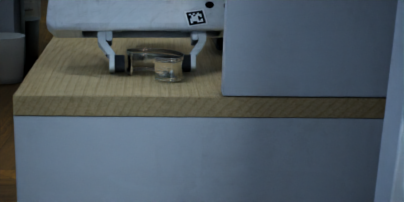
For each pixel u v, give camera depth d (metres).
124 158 0.740
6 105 3.751
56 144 0.732
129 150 0.738
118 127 0.730
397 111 0.422
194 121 0.732
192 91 0.742
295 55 0.716
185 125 0.733
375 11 0.707
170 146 0.739
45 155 0.735
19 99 0.716
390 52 0.720
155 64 0.772
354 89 0.730
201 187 0.754
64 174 0.742
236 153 0.745
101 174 0.744
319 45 0.714
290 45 0.713
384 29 0.713
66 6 0.796
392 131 0.430
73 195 0.750
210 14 0.806
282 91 0.727
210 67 0.851
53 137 0.729
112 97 0.720
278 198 0.762
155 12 0.802
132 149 0.738
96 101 0.720
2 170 2.863
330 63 0.720
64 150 0.734
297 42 0.712
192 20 0.803
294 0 0.699
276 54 0.715
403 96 0.413
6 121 3.485
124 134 0.732
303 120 0.737
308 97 0.732
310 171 0.755
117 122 0.728
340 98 0.733
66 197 0.750
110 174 0.745
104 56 0.896
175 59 0.769
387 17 0.709
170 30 0.803
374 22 0.710
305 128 0.740
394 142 0.426
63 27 0.790
